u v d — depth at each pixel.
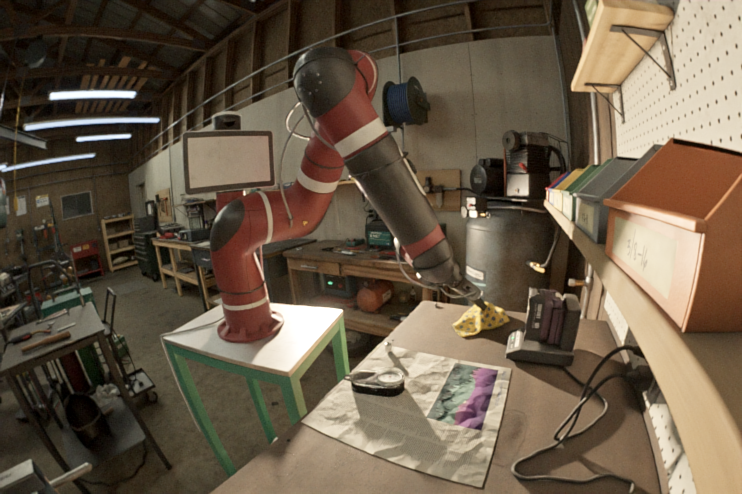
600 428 0.371
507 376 0.576
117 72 2.640
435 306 0.976
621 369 0.511
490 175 1.506
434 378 0.599
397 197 0.458
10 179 2.492
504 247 1.346
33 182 3.195
